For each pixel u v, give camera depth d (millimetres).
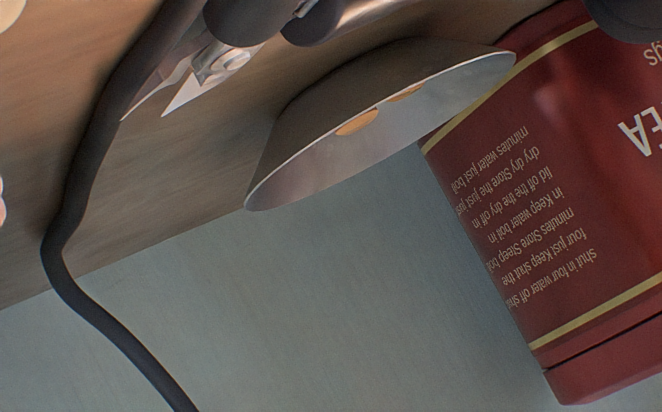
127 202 399
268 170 373
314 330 501
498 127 466
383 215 531
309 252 512
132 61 274
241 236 502
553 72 442
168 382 421
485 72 414
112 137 305
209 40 273
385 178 538
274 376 487
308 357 496
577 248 455
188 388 471
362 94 363
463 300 533
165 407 465
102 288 471
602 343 464
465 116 478
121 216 412
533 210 466
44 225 373
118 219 414
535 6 438
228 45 261
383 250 526
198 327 481
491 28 435
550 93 443
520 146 460
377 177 537
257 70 340
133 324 471
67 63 265
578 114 440
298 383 490
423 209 541
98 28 256
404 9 358
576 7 446
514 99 454
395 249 528
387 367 508
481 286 539
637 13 359
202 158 397
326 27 281
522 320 494
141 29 269
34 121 287
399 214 535
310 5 277
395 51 376
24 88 265
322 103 370
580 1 447
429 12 375
